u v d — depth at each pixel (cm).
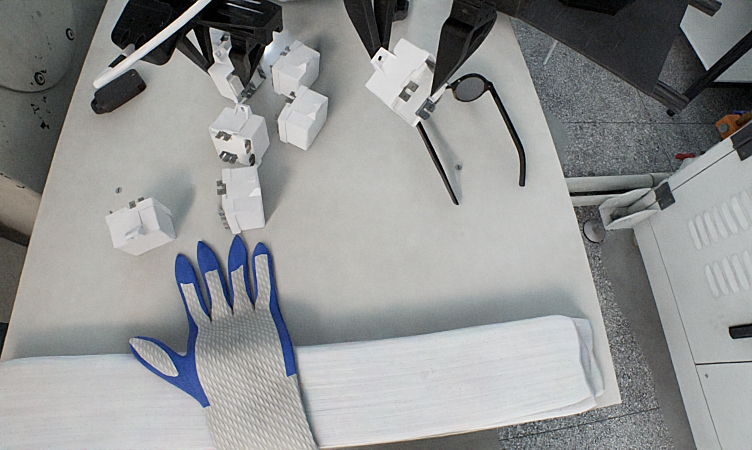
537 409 32.2
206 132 45.6
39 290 37.0
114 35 28.7
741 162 73.3
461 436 86.0
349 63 50.8
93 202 41.3
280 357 32.3
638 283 116.4
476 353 33.9
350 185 43.7
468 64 51.9
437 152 46.0
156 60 30.0
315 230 41.4
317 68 47.5
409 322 38.2
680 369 92.5
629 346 108.4
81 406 30.1
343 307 38.5
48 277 37.6
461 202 43.6
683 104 49.6
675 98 49.8
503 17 56.5
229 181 37.8
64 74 50.9
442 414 31.8
